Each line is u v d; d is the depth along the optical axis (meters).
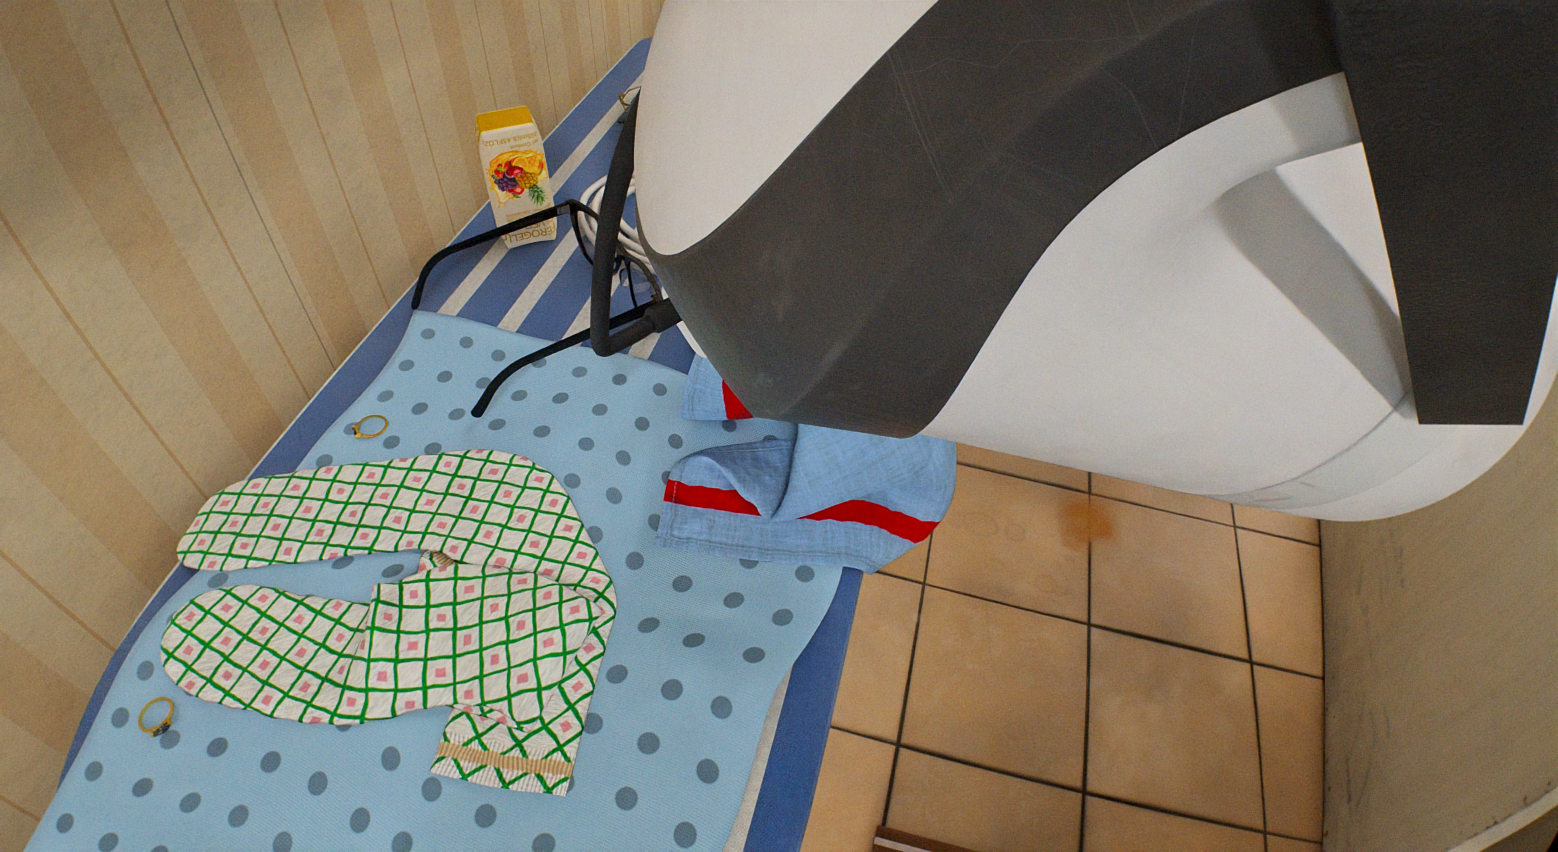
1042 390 0.100
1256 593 1.403
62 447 0.373
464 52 0.645
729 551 0.431
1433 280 0.067
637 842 0.332
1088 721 1.244
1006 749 1.212
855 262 0.081
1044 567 1.438
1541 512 0.859
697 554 0.431
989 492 1.551
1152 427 0.109
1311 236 0.090
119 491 0.414
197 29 0.395
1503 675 0.834
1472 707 0.873
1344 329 0.098
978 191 0.068
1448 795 0.851
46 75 0.318
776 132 0.083
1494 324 0.072
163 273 0.415
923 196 0.072
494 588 0.404
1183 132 0.058
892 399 0.099
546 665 0.368
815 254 0.084
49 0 0.307
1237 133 0.058
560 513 0.444
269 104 0.461
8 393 0.337
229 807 0.331
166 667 0.371
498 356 0.530
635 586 0.417
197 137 0.415
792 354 0.095
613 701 0.375
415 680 0.369
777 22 0.081
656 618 0.404
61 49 0.322
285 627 0.391
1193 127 0.057
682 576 0.422
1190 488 0.135
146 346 0.414
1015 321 0.088
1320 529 1.489
